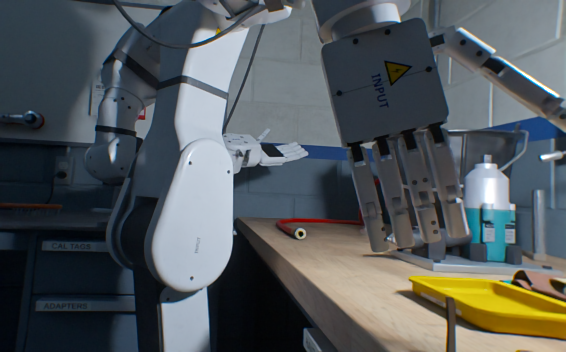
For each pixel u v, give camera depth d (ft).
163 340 2.370
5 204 4.282
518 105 3.609
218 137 2.580
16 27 5.566
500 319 1.178
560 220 3.159
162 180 2.418
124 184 2.735
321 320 1.538
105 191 5.631
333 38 1.109
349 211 5.987
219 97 2.632
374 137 1.043
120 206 2.657
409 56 1.033
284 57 6.027
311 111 6.020
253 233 3.783
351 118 1.050
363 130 1.044
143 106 3.193
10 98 5.499
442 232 2.296
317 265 2.104
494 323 1.177
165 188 2.277
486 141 2.939
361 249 2.851
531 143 3.445
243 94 5.925
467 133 2.926
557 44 3.303
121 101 3.022
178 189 2.240
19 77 5.528
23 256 5.469
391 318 1.250
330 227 4.674
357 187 1.080
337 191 6.000
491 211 2.281
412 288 1.568
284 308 5.796
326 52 1.068
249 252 5.498
